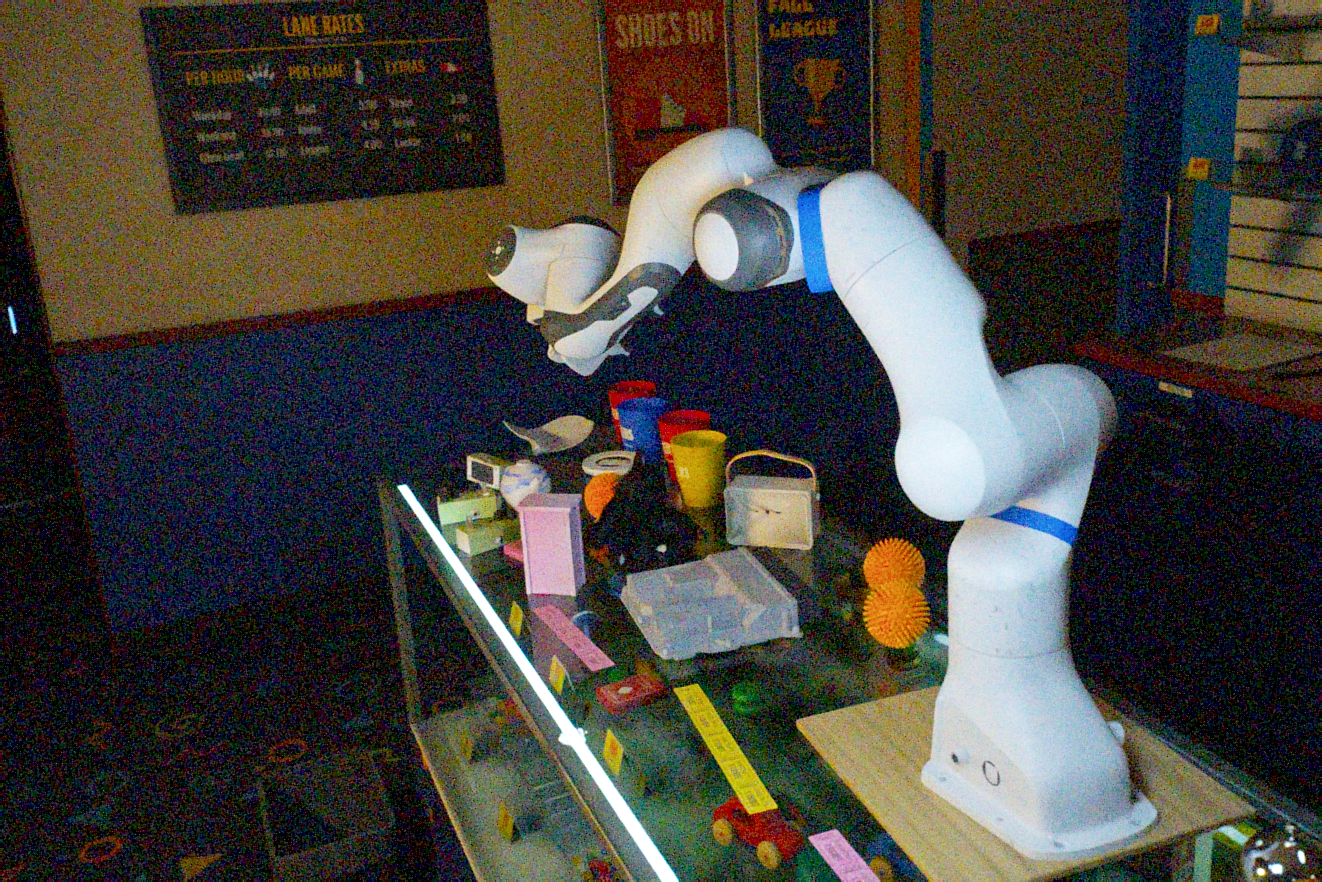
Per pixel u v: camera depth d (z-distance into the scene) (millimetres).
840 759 1233
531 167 3797
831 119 4168
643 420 2156
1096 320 4648
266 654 3637
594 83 3817
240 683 3473
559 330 1525
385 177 3622
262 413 3637
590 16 3766
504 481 1993
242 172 3466
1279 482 2464
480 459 2136
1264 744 2613
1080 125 4412
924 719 1295
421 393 3813
